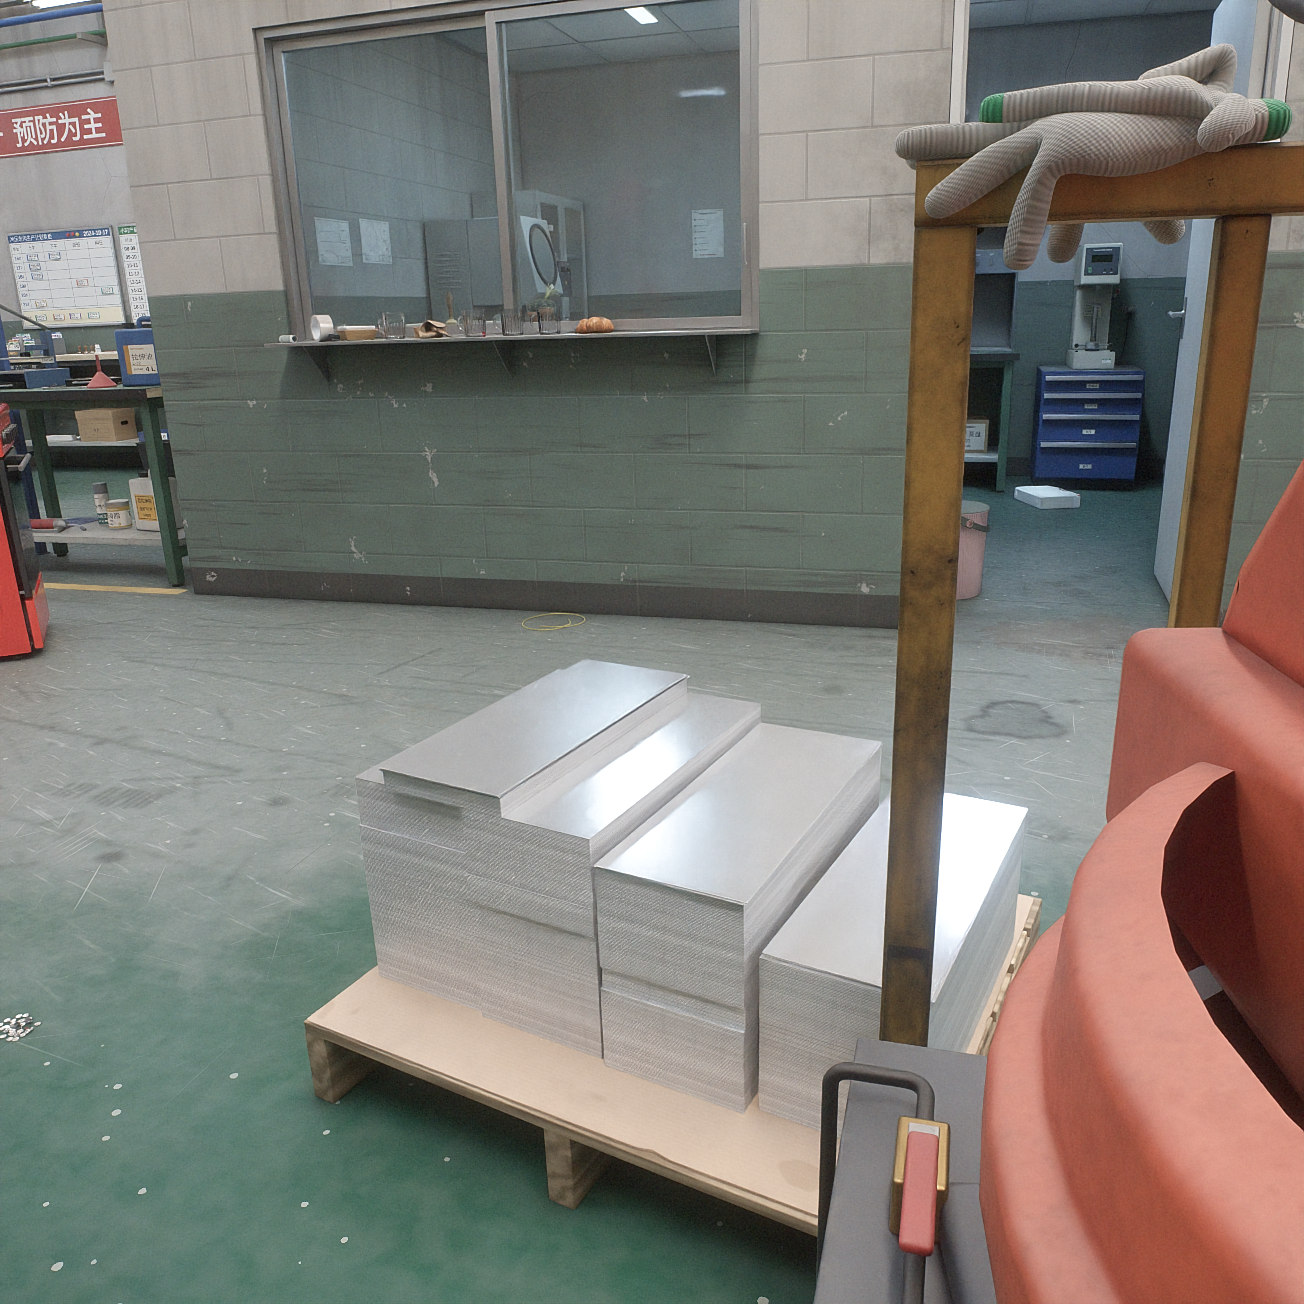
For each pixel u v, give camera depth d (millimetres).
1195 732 428
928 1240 480
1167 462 4145
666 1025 1321
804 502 3651
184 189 3933
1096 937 307
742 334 3536
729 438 3655
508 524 3985
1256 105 612
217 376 4137
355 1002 1539
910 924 850
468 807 1390
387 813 1489
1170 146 620
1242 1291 205
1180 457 3844
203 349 4117
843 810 1507
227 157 3847
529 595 4052
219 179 3882
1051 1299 257
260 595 4396
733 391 3602
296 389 4058
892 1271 521
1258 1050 425
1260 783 374
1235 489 694
